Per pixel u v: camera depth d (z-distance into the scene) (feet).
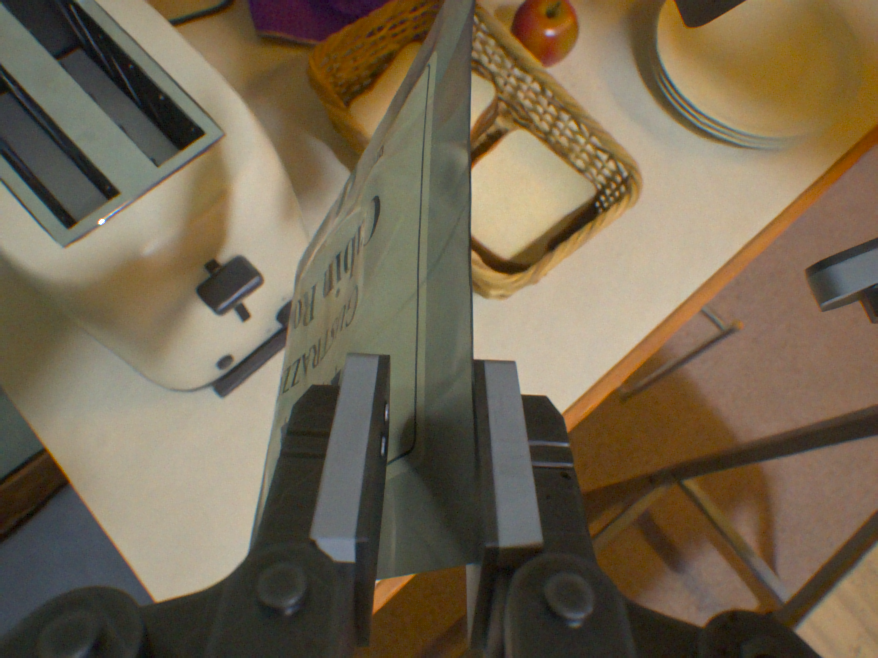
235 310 1.395
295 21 2.006
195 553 1.534
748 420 4.833
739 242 1.912
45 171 1.387
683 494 4.622
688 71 2.010
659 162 1.980
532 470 0.288
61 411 1.614
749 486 4.676
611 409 4.781
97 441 1.597
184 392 1.651
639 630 0.229
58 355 1.657
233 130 1.189
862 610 1.565
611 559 4.444
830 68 2.051
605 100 2.038
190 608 0.226
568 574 0.222
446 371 0.344
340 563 0.244
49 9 1.388
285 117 1.931
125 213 1.120
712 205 1.946
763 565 4.081
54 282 1.081
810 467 4.755
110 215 1.115
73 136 1.157
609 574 4.412
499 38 1.801
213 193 1.146
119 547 1.525
